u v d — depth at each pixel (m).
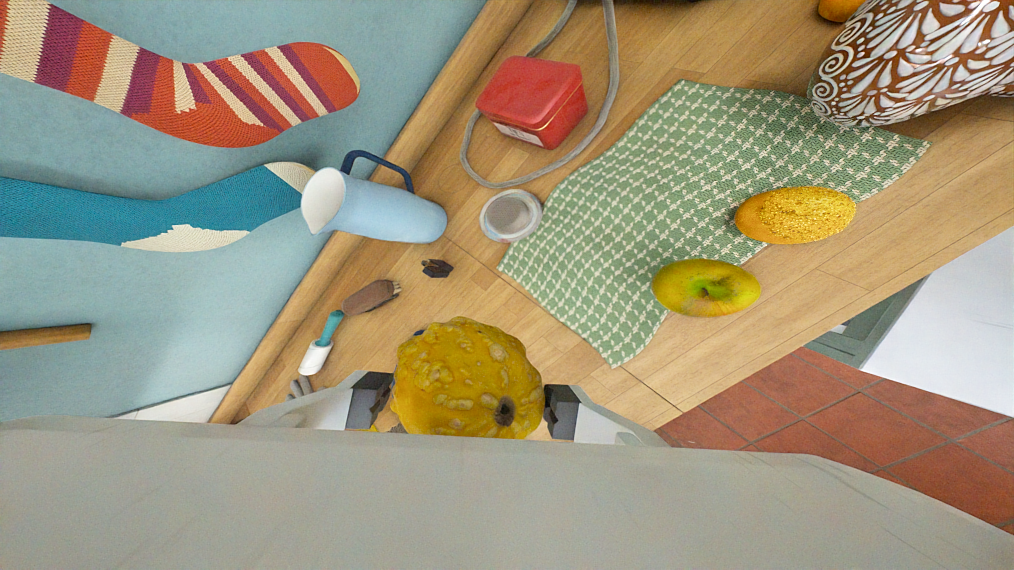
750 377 0.887
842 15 0.230
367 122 0.410
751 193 0.258
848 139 0.229
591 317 0.320
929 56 0.150
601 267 0.320
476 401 0.078
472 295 0.411
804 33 0.250
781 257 0.244
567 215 0.347
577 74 0.278
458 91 0.442
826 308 0.227
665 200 0.293
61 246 0.306
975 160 0.197
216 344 0.565
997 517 0.647
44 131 0.242
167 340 0.484
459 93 0.446
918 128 0.212
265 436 0.050
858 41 0.166
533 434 0.343
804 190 0.217
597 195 0.331
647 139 0.308
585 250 0.332
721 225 0.267
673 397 0.274
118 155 0.280
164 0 0.229
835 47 0.179
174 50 0.252
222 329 0.544
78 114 0.246
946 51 0.146
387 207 0.337
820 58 0.192
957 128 0.202
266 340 0.624
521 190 0.380
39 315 0.341
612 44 0.314
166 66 0.221
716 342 0.261
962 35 0.141
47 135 0.244
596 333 0.315
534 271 0.363
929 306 0.242
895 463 0.728
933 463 0.698
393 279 0.506
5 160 0.241
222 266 0.442
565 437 0.089
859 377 0.772
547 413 0.099
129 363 0.472
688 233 0.280
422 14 0.349
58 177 0.266
